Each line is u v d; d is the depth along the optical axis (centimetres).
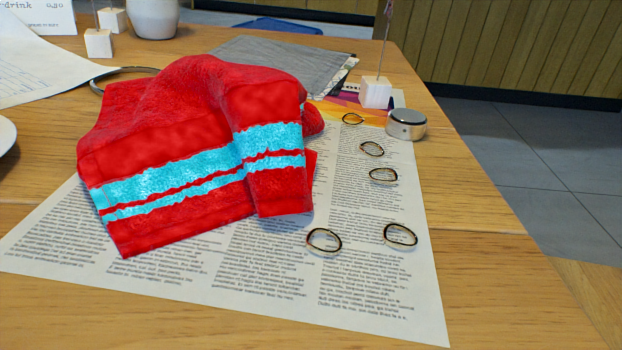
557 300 22.9
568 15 222.3
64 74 42.1
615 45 230.5
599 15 222.1
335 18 383.9
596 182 183.9
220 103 27.7
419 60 236.8
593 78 240.8
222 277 22.0
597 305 60.9
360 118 39.3
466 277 23.6
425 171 33.0
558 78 241.2
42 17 50.9
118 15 54.2
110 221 23.9
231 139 28.8
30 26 50.7
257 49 54.0
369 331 20.0
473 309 21.8
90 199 26.3
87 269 21.6
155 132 27.3
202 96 29.4
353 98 44.0
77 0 364.6
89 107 36.9
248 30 62.3
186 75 29.3
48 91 38.5
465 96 252.2
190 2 399.6
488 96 251.9
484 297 22.5
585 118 244.6
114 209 24.5
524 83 243.1
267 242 24.5
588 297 62.0
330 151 34.2
